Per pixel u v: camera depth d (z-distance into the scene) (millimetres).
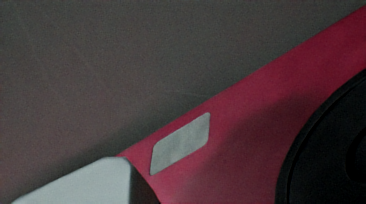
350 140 96
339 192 92
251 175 104
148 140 125
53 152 133
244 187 104
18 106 128
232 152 110
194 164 113
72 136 131
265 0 114
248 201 101
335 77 105
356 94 100
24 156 134
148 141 124
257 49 119
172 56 121
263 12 115
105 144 131
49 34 120
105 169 97
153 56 121
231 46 119
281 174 99
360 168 93
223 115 116
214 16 116
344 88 102
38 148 133
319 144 99
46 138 131
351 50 107
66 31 120
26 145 132
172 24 118
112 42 120
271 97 112
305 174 97
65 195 97
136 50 121
